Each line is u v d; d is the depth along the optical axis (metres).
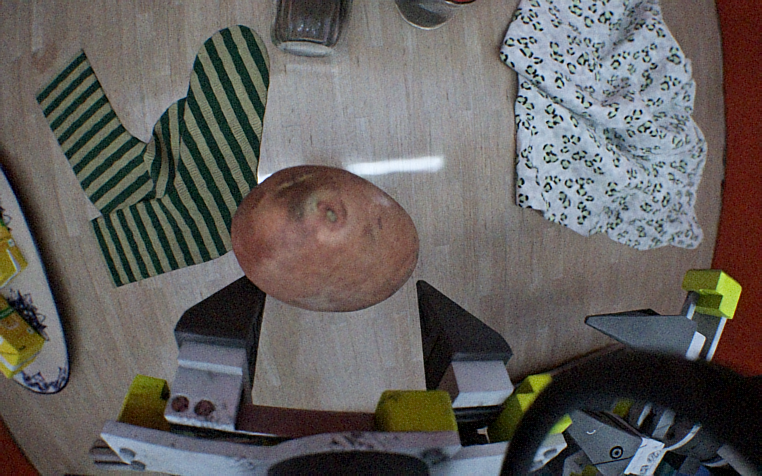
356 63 0.299
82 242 0.279
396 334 0.372
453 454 0.095
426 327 0.160
